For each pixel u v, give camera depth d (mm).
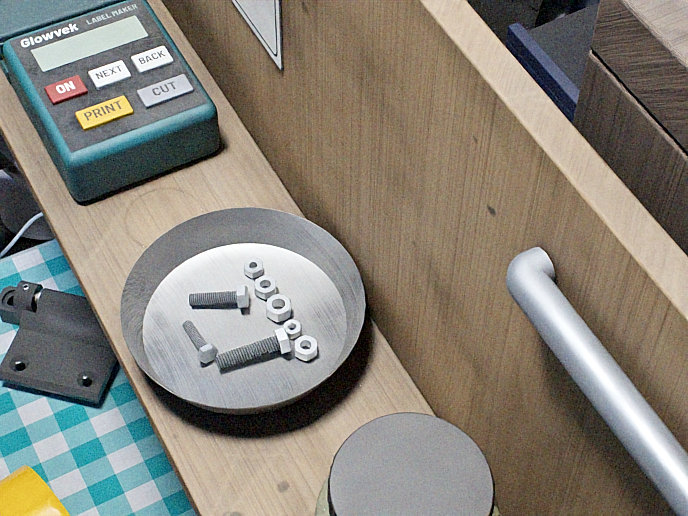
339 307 815
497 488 735
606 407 526
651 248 504
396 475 623
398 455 629
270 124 865
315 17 714
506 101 550
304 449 767
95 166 851
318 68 741
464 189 621
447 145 619
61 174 876
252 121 901
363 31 660
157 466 1112
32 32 908
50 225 876
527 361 631
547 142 536
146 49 898
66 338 1162
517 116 545
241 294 805
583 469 620
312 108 776
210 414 780
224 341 802
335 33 696
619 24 523
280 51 784
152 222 867
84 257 849
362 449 631
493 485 621
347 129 735
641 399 524
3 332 1192
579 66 1328
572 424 611
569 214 536
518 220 581
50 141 863
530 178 555
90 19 915
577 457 621
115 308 826
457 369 721
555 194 540
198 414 780
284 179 884
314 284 828
